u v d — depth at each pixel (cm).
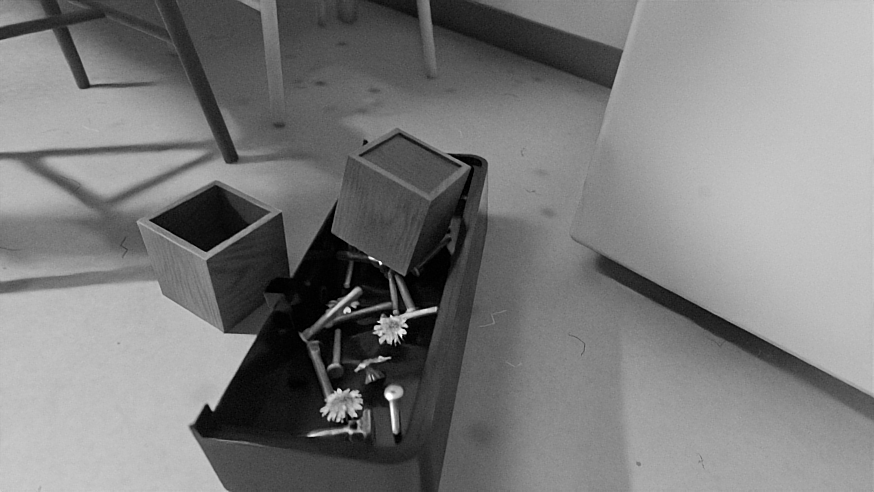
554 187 85.4
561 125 102.4
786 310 54.2
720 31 46.9
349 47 123.9
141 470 45.7
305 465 39.6
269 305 52.8
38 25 71.0
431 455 41.1
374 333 54.0
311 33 128.7
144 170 79.4
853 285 49.2
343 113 98.6
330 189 79.7
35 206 71.0
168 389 51.8
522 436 51.2
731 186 52.2
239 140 88.2
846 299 50.1
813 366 61.1
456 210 71.2
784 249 51.7
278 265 60.7
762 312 56.0
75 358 53.6
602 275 70.0
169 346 55.7
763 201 50.9
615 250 64.3
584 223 65.5
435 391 42.2
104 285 61.4
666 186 56.5
